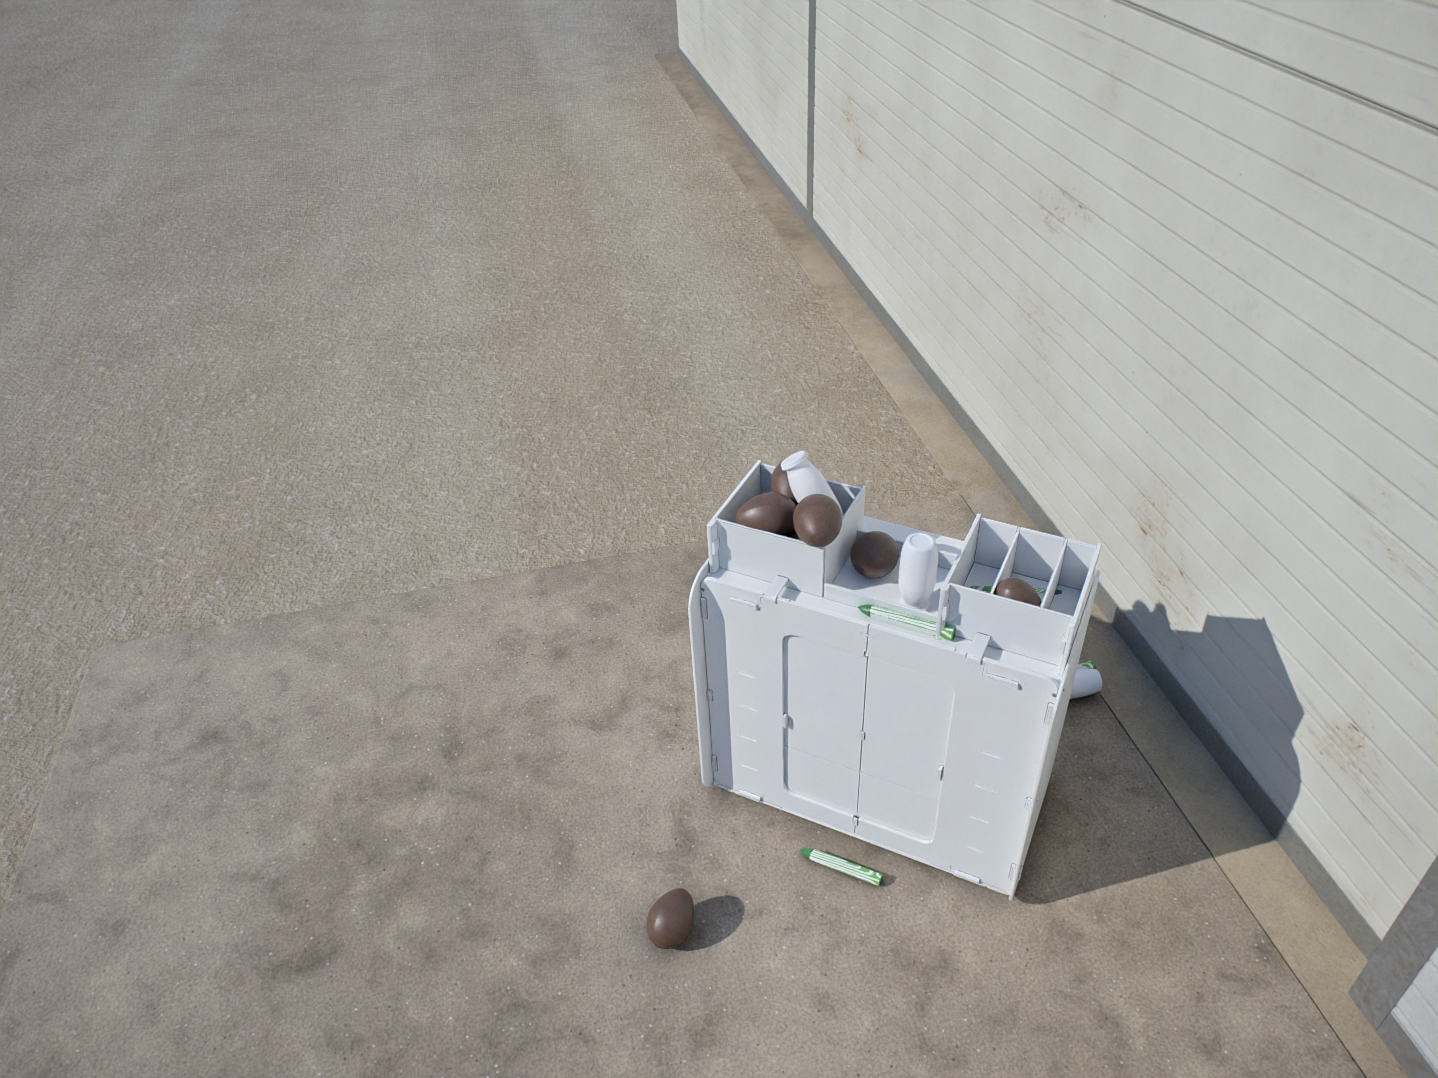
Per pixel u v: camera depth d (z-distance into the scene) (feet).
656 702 5.647
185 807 5.215
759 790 5.062
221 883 4.868
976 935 4.529
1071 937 4.506
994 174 6.457
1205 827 4.911
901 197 8.013
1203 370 4.785
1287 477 4.363
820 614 4.167
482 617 6.223
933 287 7.703
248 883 4.863
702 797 5.149
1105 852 4.826
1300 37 3.889
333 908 4.745
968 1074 4.078
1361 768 4.231
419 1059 4.201
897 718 4.349
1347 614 4.160
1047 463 6.427
